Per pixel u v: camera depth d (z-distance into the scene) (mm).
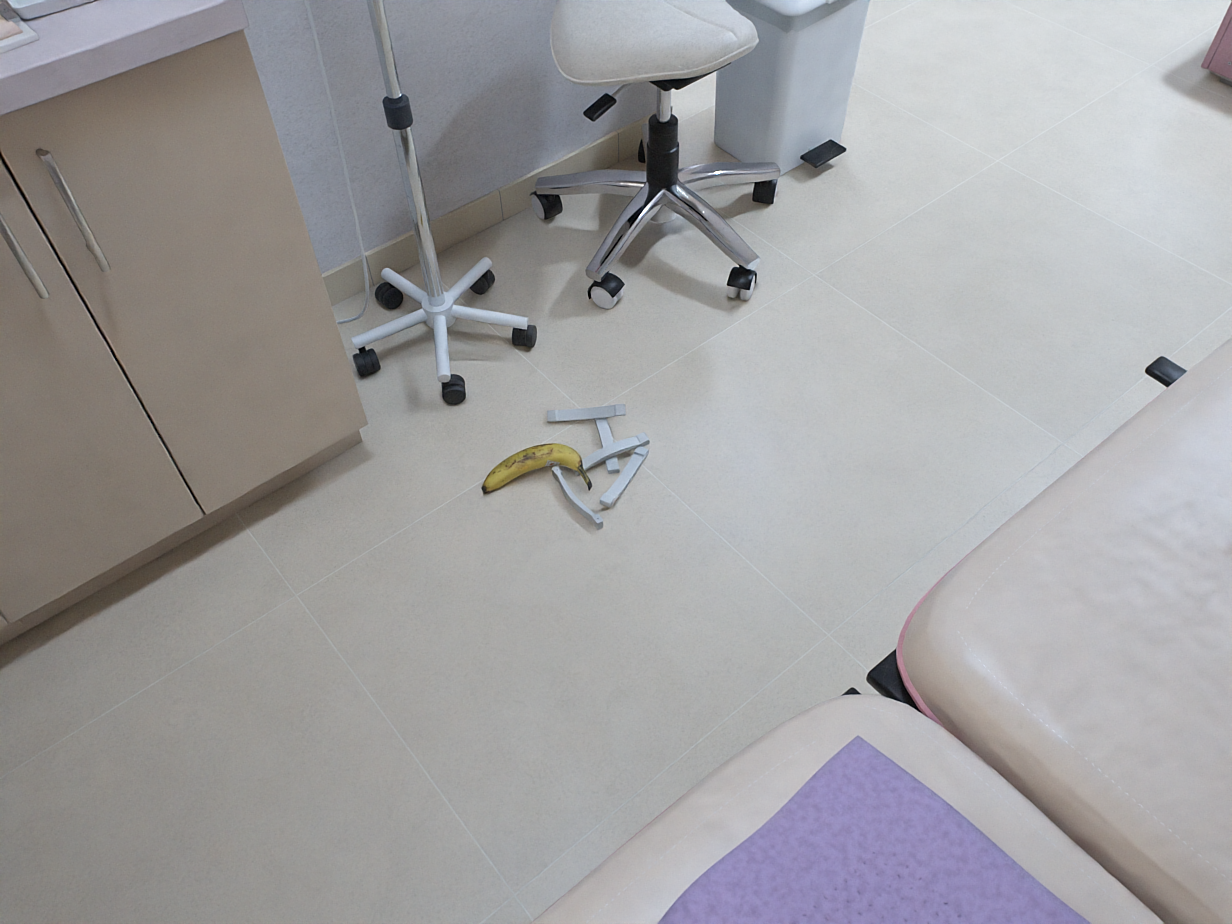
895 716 779
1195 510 892
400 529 1733
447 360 1879
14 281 1211
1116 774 747
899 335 2005
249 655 1587
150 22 1123
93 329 1311
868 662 1559
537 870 1374
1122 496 904
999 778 753
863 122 2468
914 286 2094
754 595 1637
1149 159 2347
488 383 1945
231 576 1680
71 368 1325
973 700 800
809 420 1870
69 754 1492
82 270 1255
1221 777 743
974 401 1892
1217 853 711
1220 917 697
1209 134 2401
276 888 1367
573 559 1687
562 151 2263
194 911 1352
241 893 1364
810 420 1870
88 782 1465
